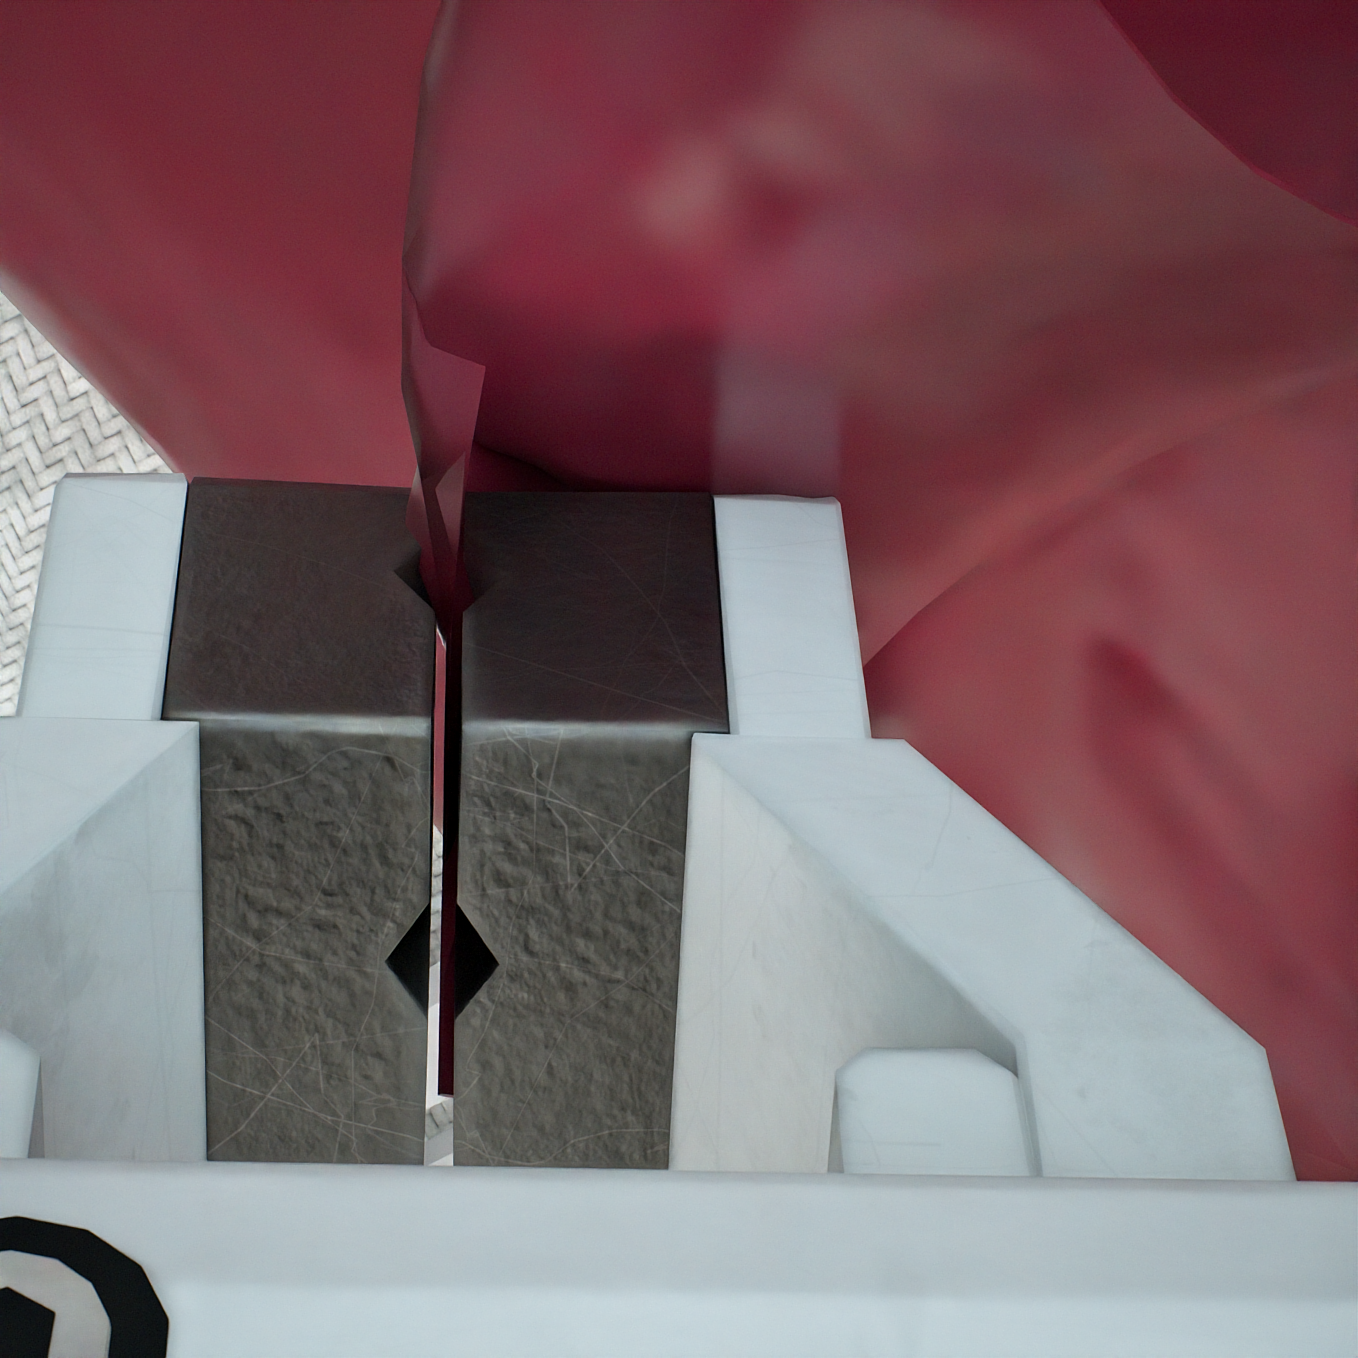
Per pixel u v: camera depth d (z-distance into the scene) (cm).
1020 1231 9.9
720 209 12.6
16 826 12.3
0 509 27.4
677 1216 9.8
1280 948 16.2
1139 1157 11.3
